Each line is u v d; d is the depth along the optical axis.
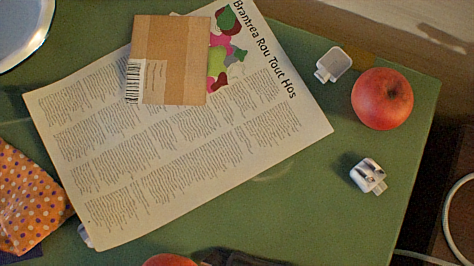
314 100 0.500
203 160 0.485
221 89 0.504
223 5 0.527
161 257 0.423
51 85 0.502
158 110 0.498
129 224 0.460
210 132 0.492
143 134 0.492
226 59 0.512
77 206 0.450
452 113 0.705
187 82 0.500
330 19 0.573
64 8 0.529
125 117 0.496
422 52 0.562
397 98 0.448
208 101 0.500
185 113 0.497
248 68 0.510
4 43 0.511
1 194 0.473
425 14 0.481
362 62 0.510
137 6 0.529
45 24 0.478
